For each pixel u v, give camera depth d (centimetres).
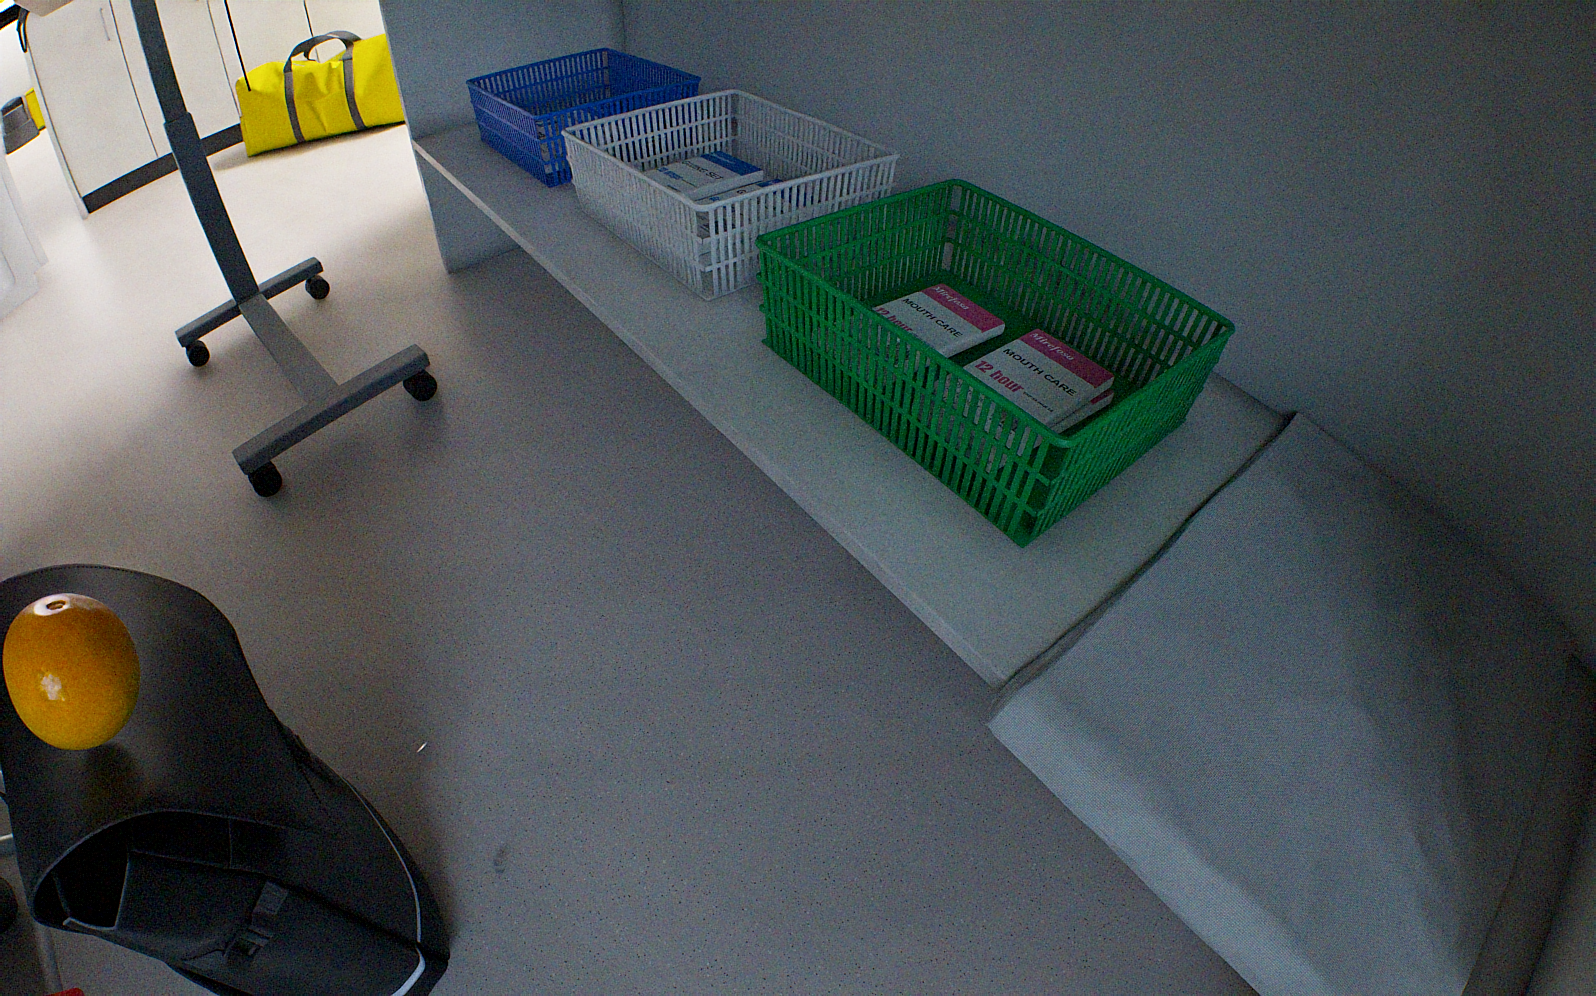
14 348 142.3
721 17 111.1
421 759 75.7
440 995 58.8
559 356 126.5
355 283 147.9
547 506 102.1
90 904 26.4
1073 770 44.3
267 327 121.0
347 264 154.6
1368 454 62.7
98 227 197.5
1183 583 53.7
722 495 104.0
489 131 114.3
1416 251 49.9
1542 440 45.8
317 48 236.7
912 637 88.6
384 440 111.6
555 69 121.1
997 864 69.7
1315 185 55.2
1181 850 39.6
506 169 109.5
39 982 48.8
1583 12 25.0
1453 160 43.0
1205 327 61.8
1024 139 79.9
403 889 55.6
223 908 32.0
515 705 81.1
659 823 72.5
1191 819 40.8
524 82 119.1
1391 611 51.6
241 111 210.5
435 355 127.5
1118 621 51.2
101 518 98.8
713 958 63.3
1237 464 64.0
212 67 211.7
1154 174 68.9
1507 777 40.3
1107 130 70.6
